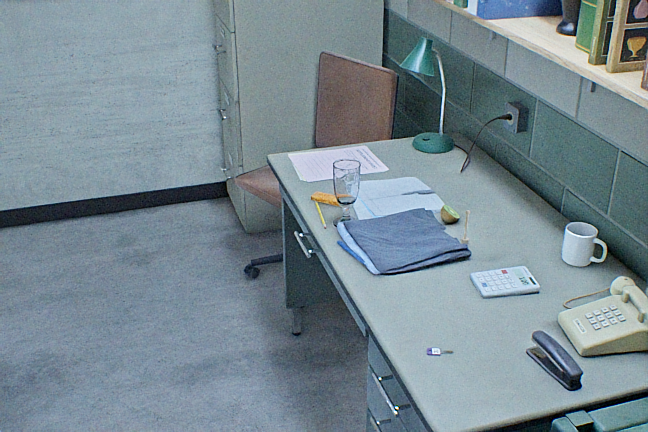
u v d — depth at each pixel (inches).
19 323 117.82
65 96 137.94
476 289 73.11
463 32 105.52
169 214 149.95
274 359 110.15
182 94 144.34
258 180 120.85
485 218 85.88
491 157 103.01
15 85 134.41
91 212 149.31
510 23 76.17
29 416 99.48
